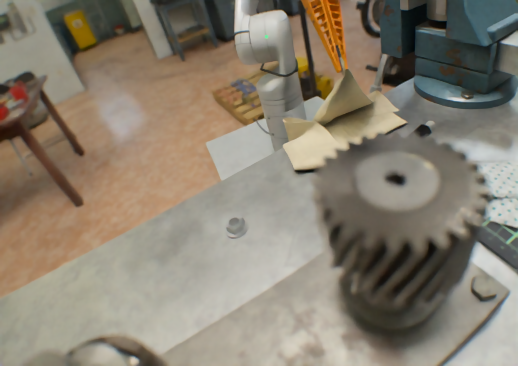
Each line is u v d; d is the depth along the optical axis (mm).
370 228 132
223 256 306
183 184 1879
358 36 3321
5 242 1815
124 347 146
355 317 208
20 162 2813
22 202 2177
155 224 368
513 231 243
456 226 121
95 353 136
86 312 283
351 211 142
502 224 252
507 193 266
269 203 351
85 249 1603
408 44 466
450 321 188
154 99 3229
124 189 1988
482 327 195
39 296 311
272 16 526
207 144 859
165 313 267
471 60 382
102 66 5353
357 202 145
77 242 1665
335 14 350
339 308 216
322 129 424
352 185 155
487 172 295
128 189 1977
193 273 297
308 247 291
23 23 3512
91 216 1833
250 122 2148
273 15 527
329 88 2200
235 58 3709
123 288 300
